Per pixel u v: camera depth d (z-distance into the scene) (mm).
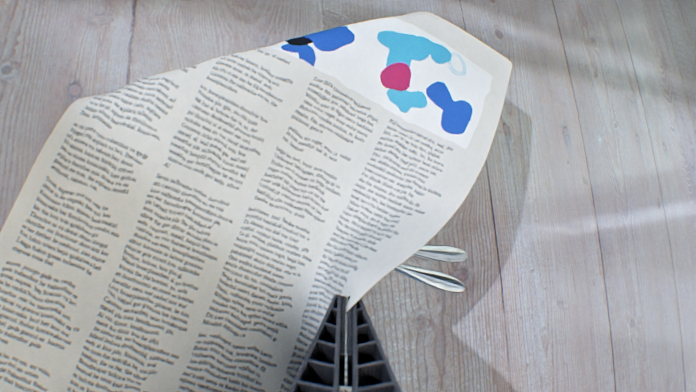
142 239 178
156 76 181
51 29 180
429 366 227
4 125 165
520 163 284
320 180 209
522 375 252
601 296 295
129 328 172
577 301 283
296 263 203
